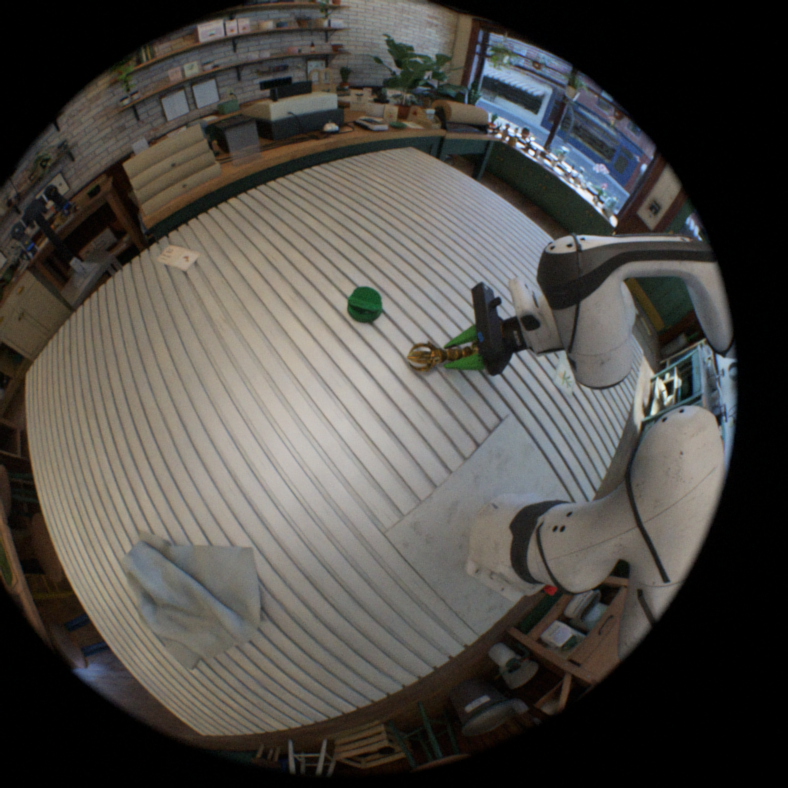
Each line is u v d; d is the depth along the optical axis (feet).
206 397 1.472
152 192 1.873
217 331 1.671
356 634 1.017
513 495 1.206
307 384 1.507
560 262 0.578
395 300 1.716
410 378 1.525
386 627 1.061
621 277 0.450
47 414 1.381
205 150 1.941
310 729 1.934
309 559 1.182
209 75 2.863
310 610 1.087
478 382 1.522
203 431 1.403
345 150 2.744
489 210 2.221
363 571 1.165
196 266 1.898
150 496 1.280
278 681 0.854
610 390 1.514
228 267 1.826
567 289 0.587
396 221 2.027
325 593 1.145
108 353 1.580
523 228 2.153
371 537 1.227
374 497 1.301
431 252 1.896
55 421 1.367
